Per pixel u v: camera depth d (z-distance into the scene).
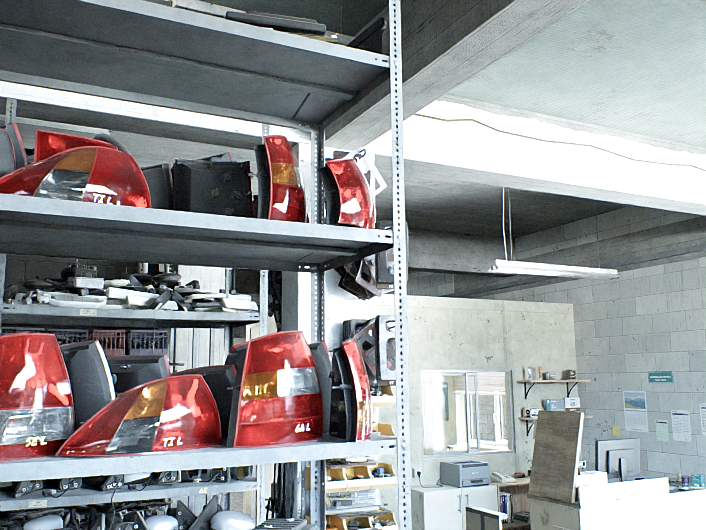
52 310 3.039
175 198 2.142
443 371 7.352
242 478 3.415
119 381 2.066
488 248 9.078
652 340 7.230
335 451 1.875
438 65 3.027
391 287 3.671
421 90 3.288
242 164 2.180
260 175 1.997
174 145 5.517
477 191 6.963
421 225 8.481
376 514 3.618
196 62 2.163
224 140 3.945
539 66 4.092
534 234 8.968
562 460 5.566
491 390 9.467
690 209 5.685
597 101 4.646
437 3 2.980
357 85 2.358
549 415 5.842
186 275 7.244
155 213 1.753
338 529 3.614
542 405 7.853
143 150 5.629
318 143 2.695
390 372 3.561
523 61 4.023
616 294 7.697
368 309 4.037
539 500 5.725
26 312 2.992
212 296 3.387
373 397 3.715
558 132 4.927
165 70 2.230
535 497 5.769
